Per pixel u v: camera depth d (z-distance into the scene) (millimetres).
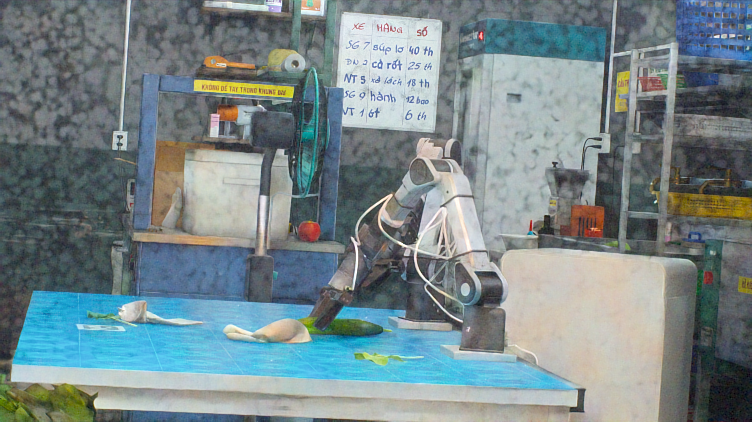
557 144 8955
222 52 9362
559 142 8957
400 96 9517
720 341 5773
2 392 808
